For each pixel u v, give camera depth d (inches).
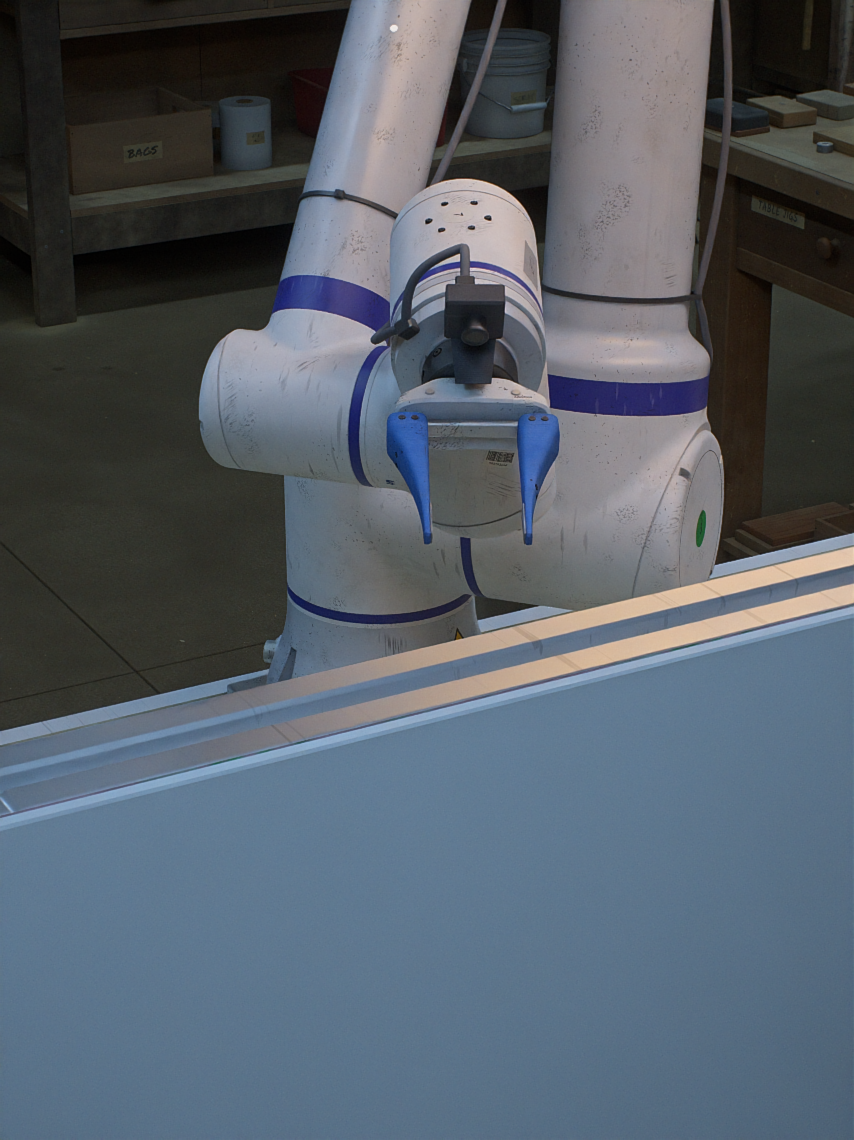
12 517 191.73
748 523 168.72
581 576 79.67
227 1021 29.18
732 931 32.62
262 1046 29.55
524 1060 31.63
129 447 205.44
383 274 72.38
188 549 185.86
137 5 228.24
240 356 71.60
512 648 30.94
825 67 278.61
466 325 61.47
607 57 76.50
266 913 28.92
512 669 30.35
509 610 172.79
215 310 239.06
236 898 28.65
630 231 77.55
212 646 170.44
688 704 30.94
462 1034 30.98
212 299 242.30
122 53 255.26
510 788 30.03
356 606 82.88
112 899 27.84
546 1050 31.75
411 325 63.50
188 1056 29.08
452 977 30.60
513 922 30.77
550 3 274.52
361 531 81.80
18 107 251.96
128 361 225.40
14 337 231.84
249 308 239.59
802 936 33.27
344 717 29.20
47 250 232.10
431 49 73.87
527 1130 32.06
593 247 77.87
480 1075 31.36
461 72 256.30
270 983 29.29
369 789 29.03
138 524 190.34
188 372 222.60
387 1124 30.89
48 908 27.48
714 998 32.87
